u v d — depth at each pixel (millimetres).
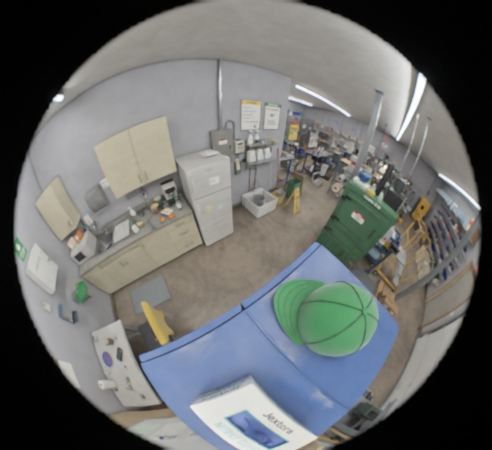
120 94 586
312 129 7230
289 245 2626
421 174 2727
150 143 1151
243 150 2265
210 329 245
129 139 944
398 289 1772
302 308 256
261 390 135
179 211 1831
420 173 2765
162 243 1850
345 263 2033
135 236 1497
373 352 162
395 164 3988
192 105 1316
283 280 327
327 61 564
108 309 1289
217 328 246
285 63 960
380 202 1250
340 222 1855
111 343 650
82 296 747
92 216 1231
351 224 1697
